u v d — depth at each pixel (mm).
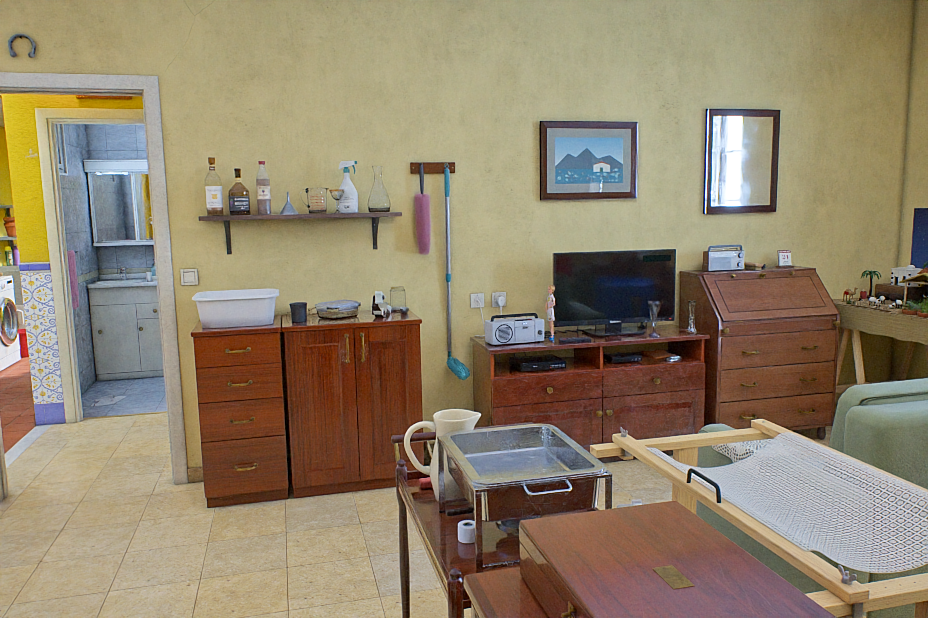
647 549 1099
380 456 3715
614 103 4232
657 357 4226
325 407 3610
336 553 3080
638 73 4244
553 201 4219
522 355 4297
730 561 1058
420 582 2828
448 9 3930
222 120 3724
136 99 4928
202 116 3698
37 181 4847
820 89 4554
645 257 4144
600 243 4325
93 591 2809
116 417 5197
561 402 3923
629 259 4128
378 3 3837
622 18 4177
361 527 3329
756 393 4220
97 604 2715
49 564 3033
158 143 3653
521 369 3923
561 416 3939
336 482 3672
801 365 4271
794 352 4247
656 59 4260
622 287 4142
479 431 1757
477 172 4086
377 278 4026
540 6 4051
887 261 4849
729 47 4365
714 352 4155
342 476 3676
